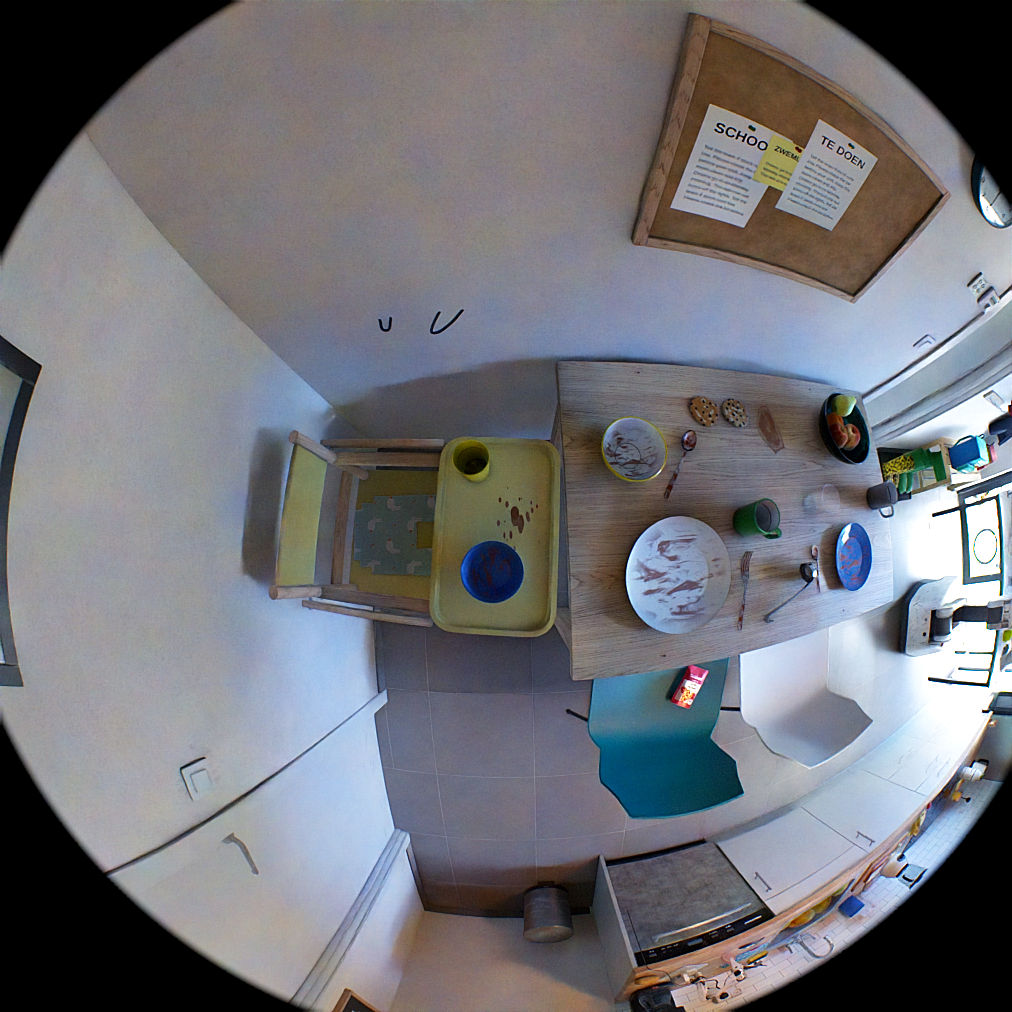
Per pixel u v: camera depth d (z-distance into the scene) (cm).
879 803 54.3
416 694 134.9
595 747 128.1
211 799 30.4
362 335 75.2
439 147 32.2
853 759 109.3
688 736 86.6
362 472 93.7
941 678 97.8
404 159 33.3
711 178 33.1
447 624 70.4
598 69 19.4
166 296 35.1
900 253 28.5
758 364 86.7
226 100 11.5
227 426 59.8
